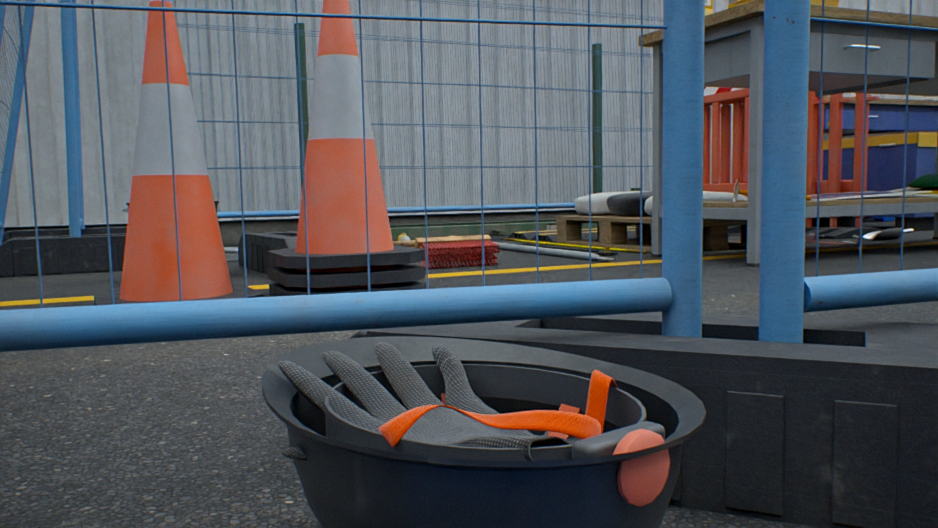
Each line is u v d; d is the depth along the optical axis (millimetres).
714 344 707
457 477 392
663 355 687
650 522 427
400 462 401
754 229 2769
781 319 730
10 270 2965
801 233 725
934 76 3100
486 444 424
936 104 5991
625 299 752
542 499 389
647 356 693
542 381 586
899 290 774
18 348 635
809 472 646
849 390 628
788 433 650
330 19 2136
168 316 655
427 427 512
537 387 590
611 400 533
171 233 1944
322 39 2145
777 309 730
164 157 1950
